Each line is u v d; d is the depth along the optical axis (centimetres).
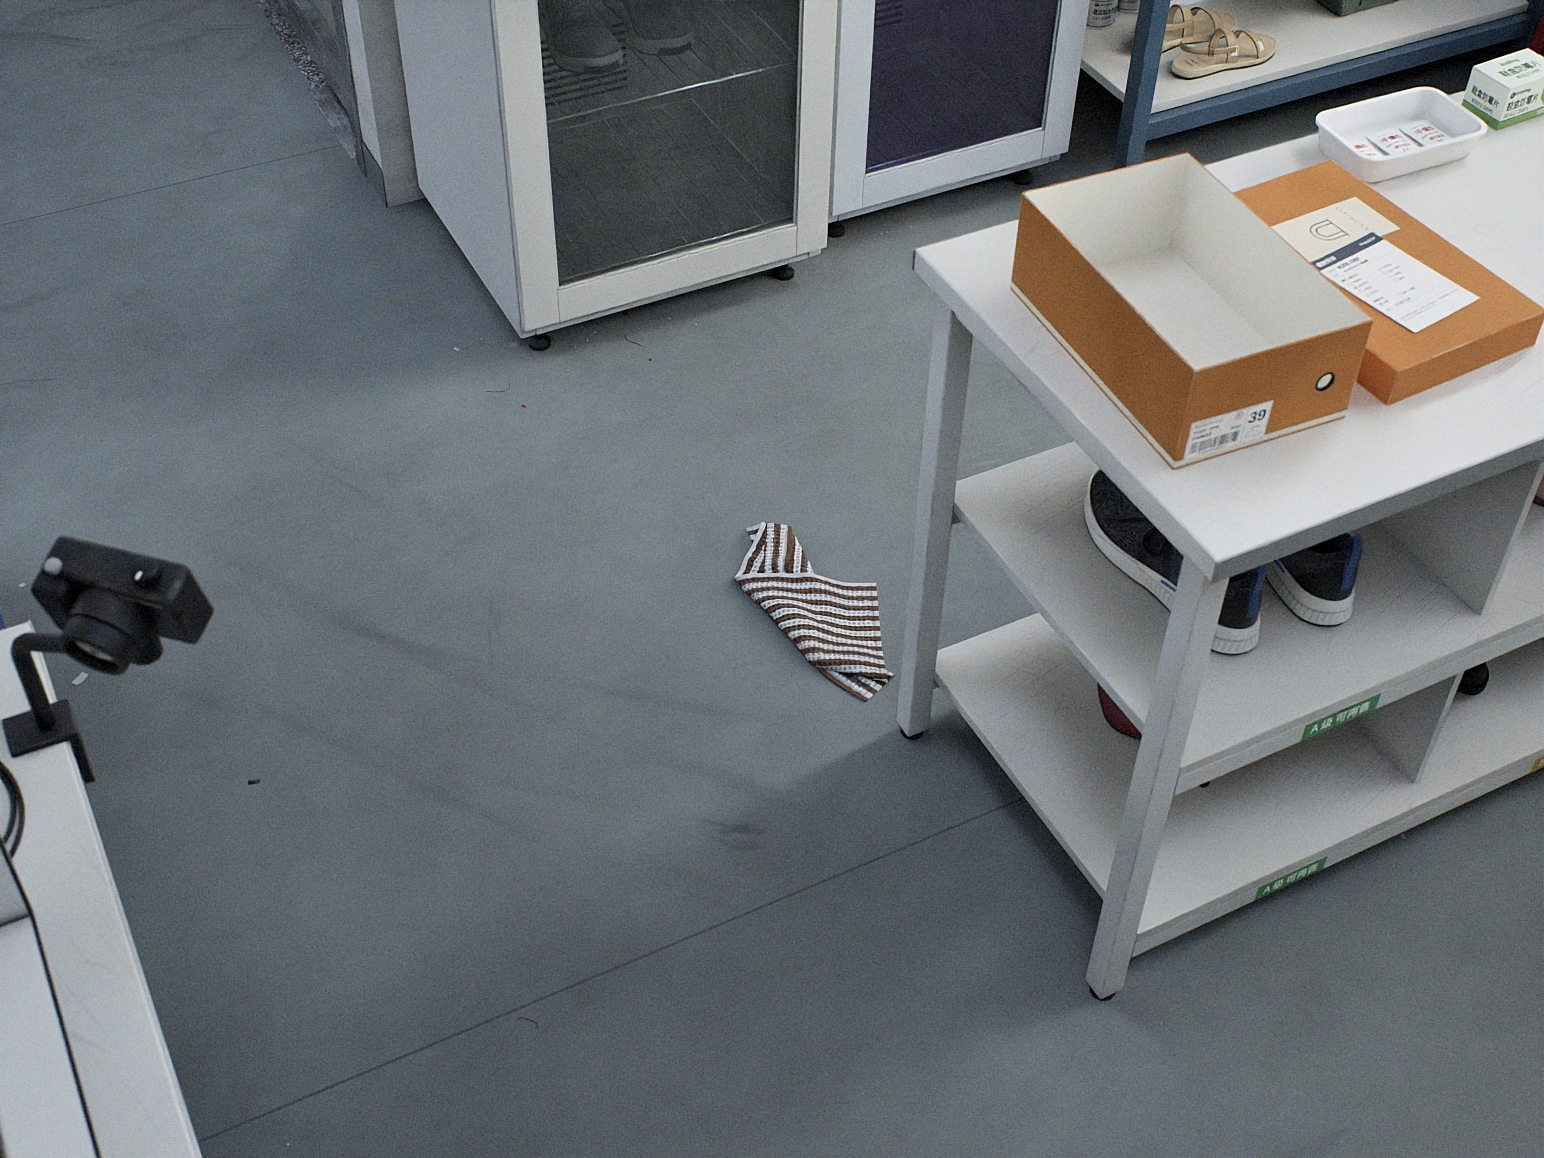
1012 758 243.3
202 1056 223.7
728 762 258.5
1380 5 384.7
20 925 146.7
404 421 309.4
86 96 380.8
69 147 366.9
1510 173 223.4
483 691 266.8
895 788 255.9
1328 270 199.9
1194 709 195.8
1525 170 224.0
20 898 145.8
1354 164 220.1
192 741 258.8
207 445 303.8
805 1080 223.4
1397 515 228.2
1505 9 384.9
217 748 258.1
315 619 276.3
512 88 282.1
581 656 272.2
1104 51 368.0
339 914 238.8
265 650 271.5
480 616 277.5
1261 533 176.6
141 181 358.9
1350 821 237.2
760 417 312.4
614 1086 222.2
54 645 150.6
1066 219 200.4
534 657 271.8
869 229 353.2
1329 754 245.2
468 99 299.5
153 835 247.1
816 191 323.5
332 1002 229.5
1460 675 228.0
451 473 300.4
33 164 362.2
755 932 238.4
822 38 303.5
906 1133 218.7
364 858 245.2
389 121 343.2
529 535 290.4
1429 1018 231.7
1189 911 226.9
